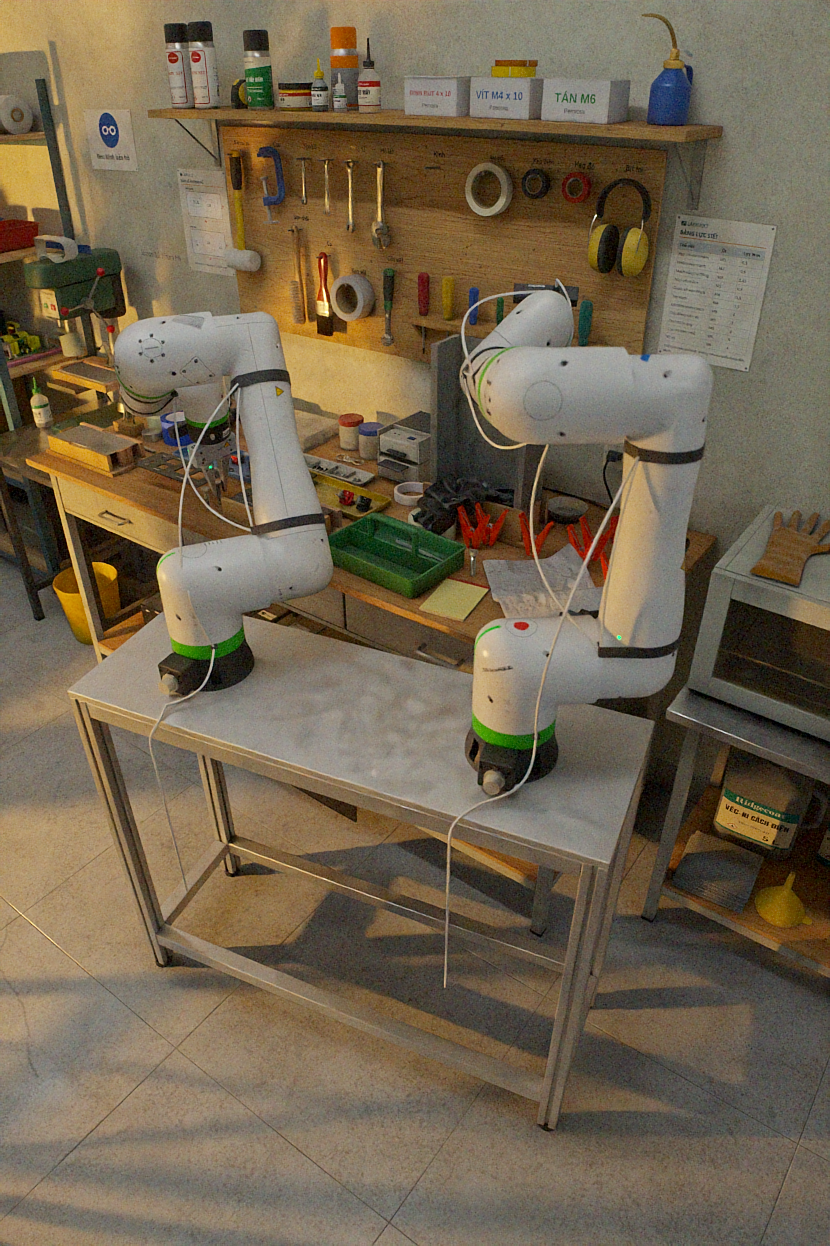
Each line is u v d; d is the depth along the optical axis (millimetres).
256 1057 1857
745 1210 1586
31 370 3004
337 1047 1877
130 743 2707
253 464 1530
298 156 2212
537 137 1853
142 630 1722
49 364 3053
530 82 1649
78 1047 1869
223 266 2596
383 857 2326
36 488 3180
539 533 2033
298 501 1513
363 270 2264
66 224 2914
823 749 1647
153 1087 1797
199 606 1468
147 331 1434
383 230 2120
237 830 2406
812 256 1643
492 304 2085
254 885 2248
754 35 1519
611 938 2108
